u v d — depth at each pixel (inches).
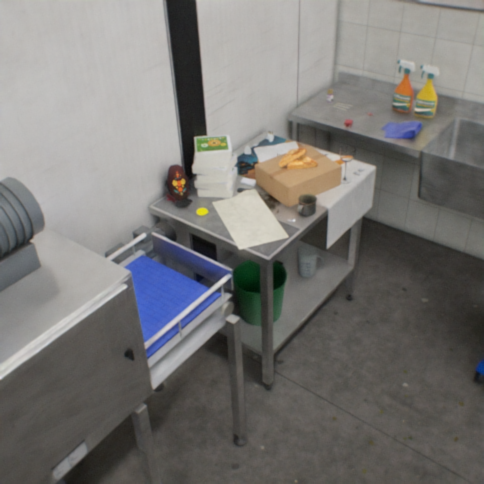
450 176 117.25
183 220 105.02
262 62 121.85
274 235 100.47
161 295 89.65
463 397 114.89
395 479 102.11
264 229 101.93
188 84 106.40
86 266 67.17
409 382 118.01
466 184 116.07
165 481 103.24
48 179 89.63
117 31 90.36
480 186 114.50
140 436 81.18
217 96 114.15
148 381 76.48
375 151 150.39
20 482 63.10
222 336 129.41
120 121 96.86
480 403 113.72
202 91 110.03
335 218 110.05
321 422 111.34
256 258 97.26
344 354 124.19
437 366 120.98
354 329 129.72
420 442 107.51
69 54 85.14
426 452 105.93
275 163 110.94
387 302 136.06
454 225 147.09
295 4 124.04
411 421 110.97
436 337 127.17
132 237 108.86
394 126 126.43
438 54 128.82
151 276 93.23
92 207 98.52
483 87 126.49
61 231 95.11
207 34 106.09
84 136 92.15
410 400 114.64
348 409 113.42
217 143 107.46
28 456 62.63
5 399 57.25
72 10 83.20
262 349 111.44
